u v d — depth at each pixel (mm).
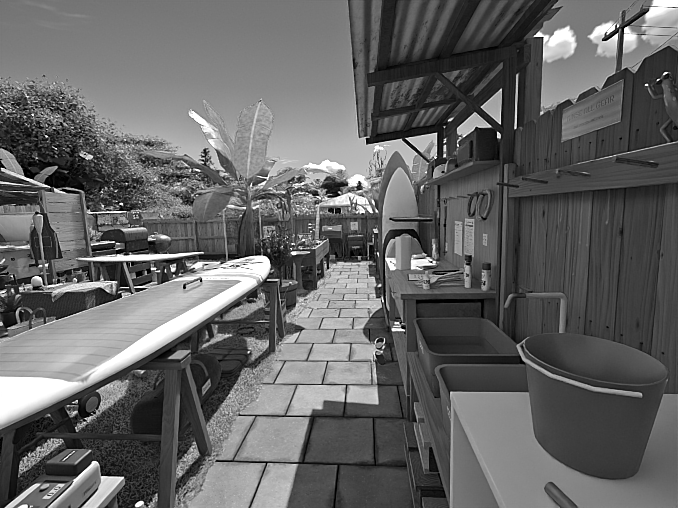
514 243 1769
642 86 942
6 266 4832
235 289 2376
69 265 4687
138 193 24937
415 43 1569
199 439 1765
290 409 2229
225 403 2308
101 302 3953
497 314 1864
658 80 841
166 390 1507
